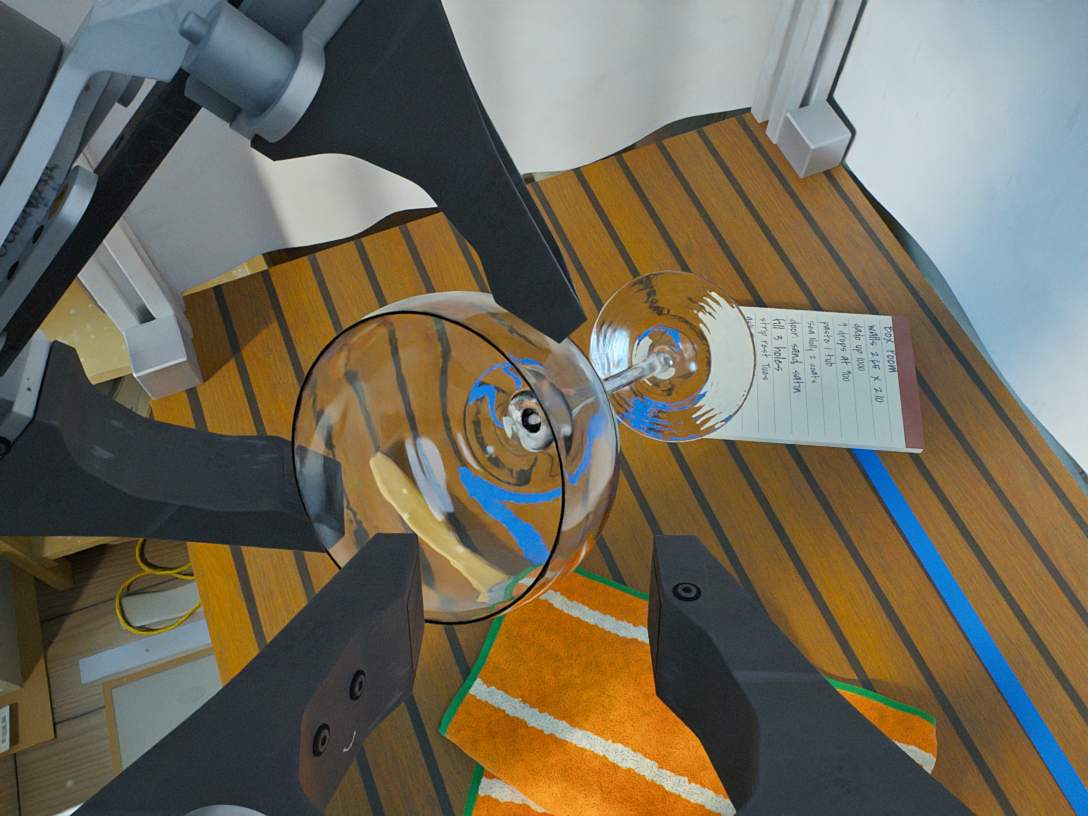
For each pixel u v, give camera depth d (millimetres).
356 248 700
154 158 163
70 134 160
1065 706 545
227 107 154
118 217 170
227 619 570
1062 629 565
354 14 145
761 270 689
